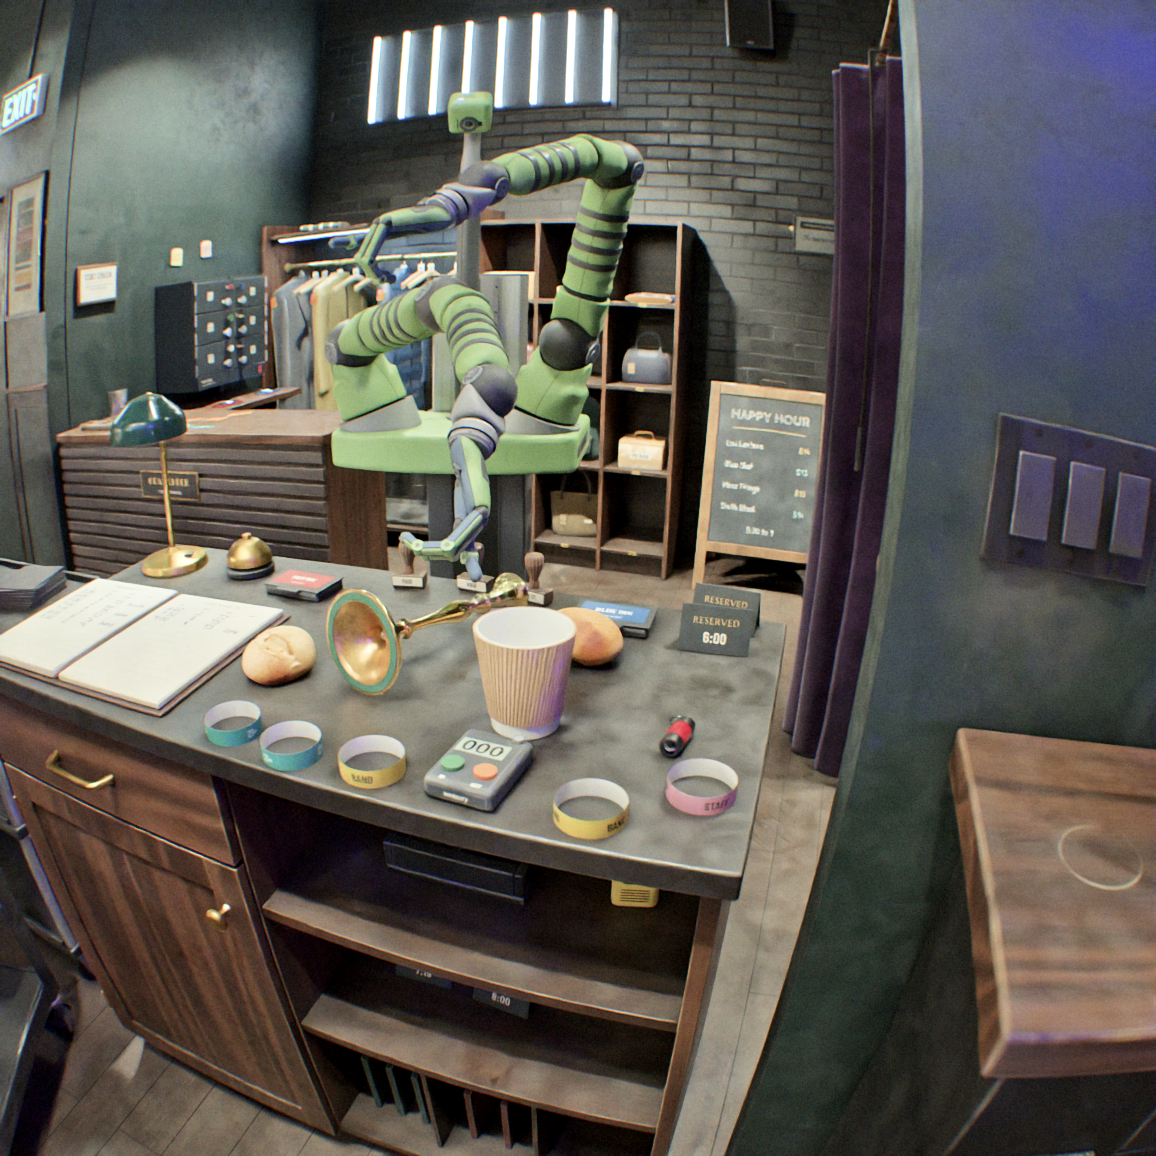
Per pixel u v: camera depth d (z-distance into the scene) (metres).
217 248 3.419
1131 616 0.554
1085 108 0.416
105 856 0.986
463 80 3.573
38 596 1.311
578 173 1.232
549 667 0.810
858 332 1.928
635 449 3.748
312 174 3.997
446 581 1.252
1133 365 0.485
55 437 2.697
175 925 0.989
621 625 1.077
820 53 3.069
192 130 2.953
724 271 3.667
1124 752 0.572
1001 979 0.367
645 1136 1.156
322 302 3.739
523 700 0.821
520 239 3.857
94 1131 1.060
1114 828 0.478
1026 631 0.590
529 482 1.991
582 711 0.905
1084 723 0.599
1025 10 0.396
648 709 0.913
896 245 1.740
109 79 2.319
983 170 0.469
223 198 3.343
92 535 2.819
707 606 1.046
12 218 2.351
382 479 2.767
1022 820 0.500
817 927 0.751
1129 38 0.370
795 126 3.273
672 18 3.186
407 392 4.003
